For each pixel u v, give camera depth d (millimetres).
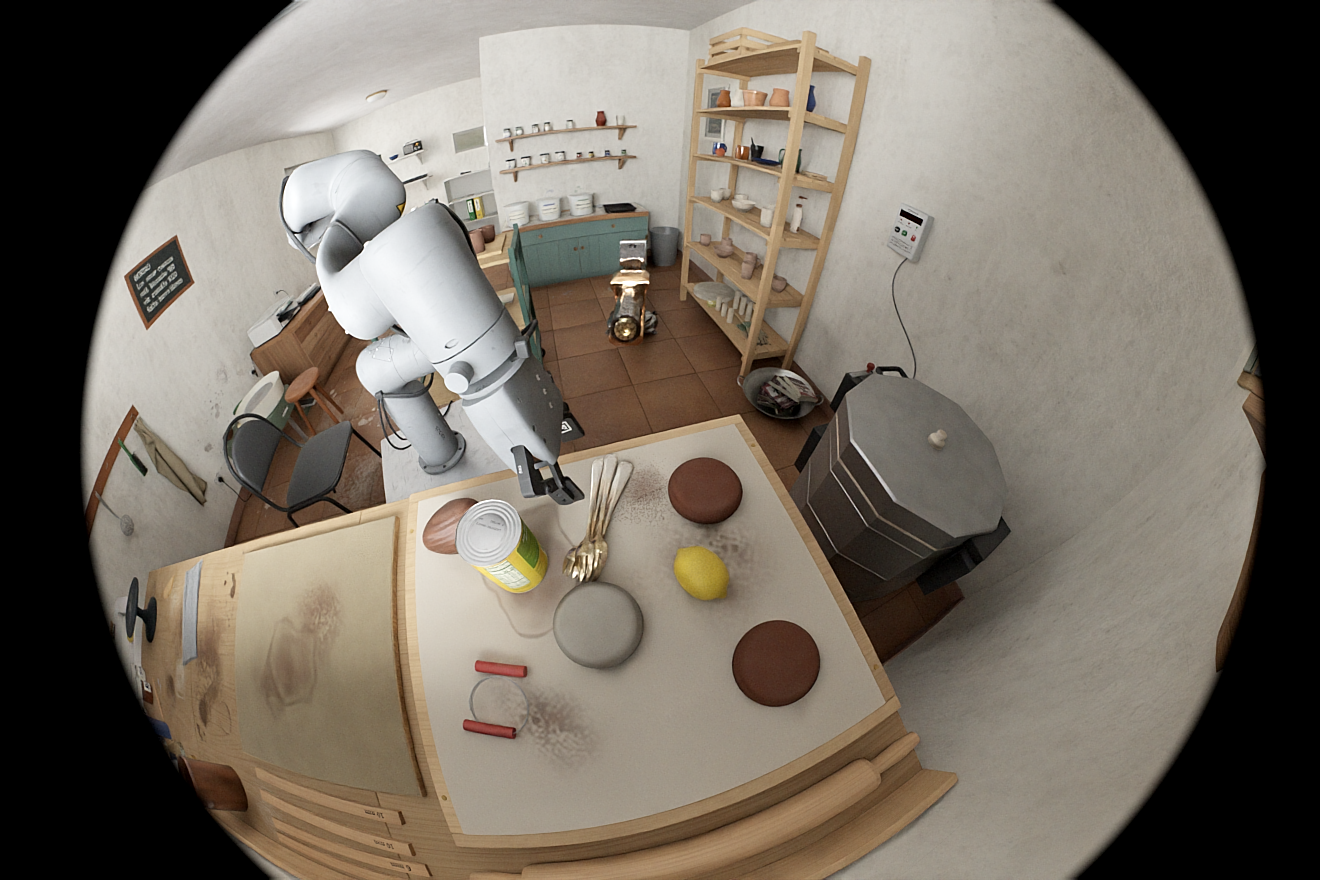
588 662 301
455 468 657
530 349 250
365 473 1452
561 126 1963
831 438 879
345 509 987
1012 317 726
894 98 688
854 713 284
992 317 803
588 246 2608
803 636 320
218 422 952
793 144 974
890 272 1171
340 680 262
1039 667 276
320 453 967
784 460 1656
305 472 907
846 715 283
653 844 213
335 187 179
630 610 335
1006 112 348
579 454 502
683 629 353
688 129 2203
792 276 1807
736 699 303
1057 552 637
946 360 1054
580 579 377
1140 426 343
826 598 377
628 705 296
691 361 2115
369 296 184
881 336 1347
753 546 421
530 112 1761
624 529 428
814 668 297
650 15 1117
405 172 2593
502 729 252
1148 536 205
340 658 283
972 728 279
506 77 1414
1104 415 471
